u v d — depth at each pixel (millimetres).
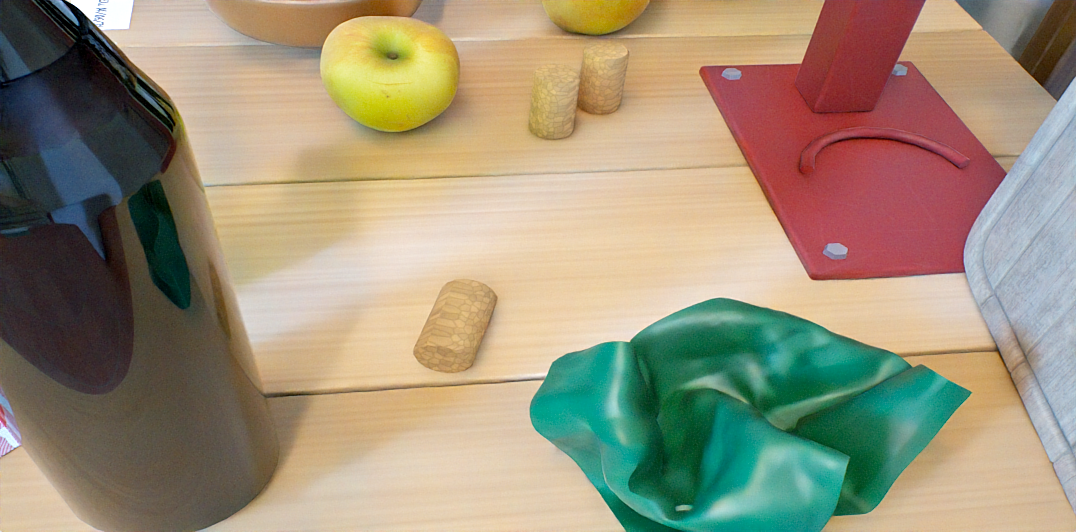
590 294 438
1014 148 544
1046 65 727
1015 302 408
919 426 344
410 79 476
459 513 349
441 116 539
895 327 432
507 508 352
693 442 360
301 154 506
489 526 346
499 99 555
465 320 393
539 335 417
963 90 588
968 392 342
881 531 352
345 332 413
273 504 348
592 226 474
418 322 420
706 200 494
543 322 423
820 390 387
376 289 434
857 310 439
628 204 488
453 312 395
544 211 481
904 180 503
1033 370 393
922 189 498
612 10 578
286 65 571
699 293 442
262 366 397
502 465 366
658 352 388
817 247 459
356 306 425
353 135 521
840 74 523
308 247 452
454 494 355
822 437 363
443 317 394
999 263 422
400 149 514
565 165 511
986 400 402
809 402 386
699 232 475
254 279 435
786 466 316
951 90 587
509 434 377
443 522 346
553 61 590
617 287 442
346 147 513
